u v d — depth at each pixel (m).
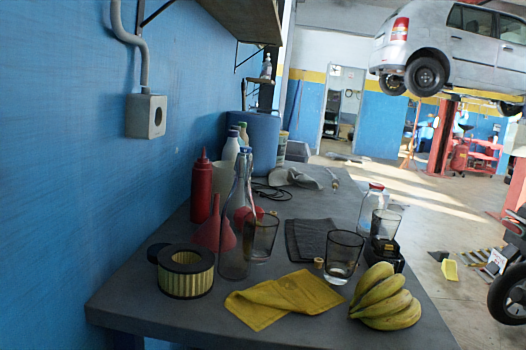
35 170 0.357
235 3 0.824
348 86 10.095
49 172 0.383
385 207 3.906
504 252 1.750
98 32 0.440
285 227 0.909
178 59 0.789
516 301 1.625
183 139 0.932
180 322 0.491
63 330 0.438
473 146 10.217
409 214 3.901
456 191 5.421
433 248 2.971
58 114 0.386
